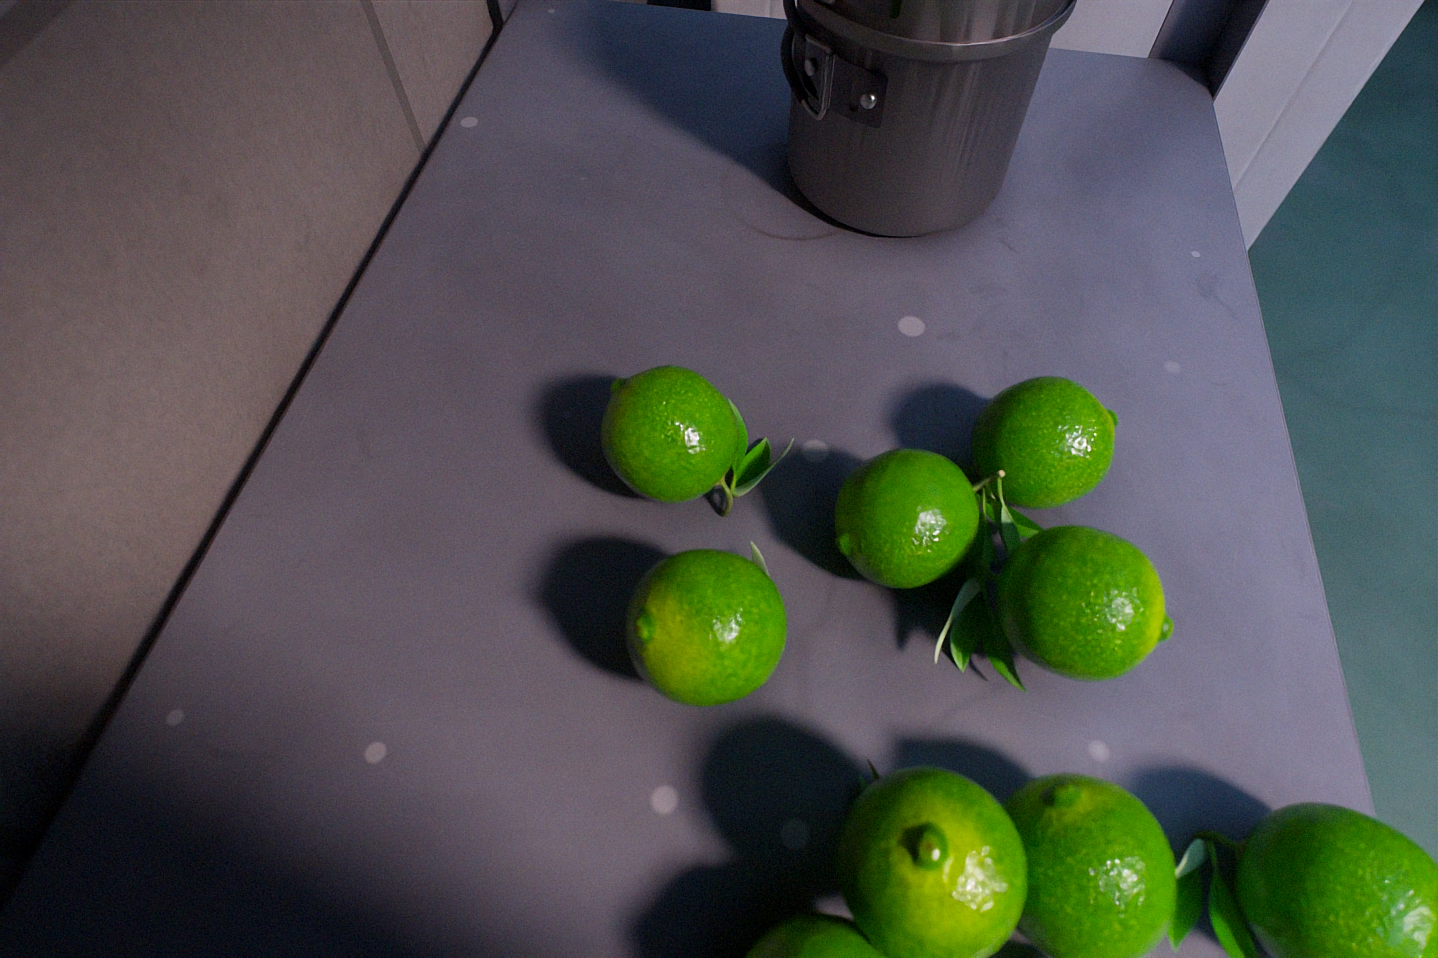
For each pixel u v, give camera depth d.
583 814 0.286
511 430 0.371
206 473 0.354
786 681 0.312
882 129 0.382
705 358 0.395
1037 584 0.272
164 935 0.265
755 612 0.264
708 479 0.319
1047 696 0.312
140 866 0.275
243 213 0.354
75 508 0.293
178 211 0.320
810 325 0.407
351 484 0.354
